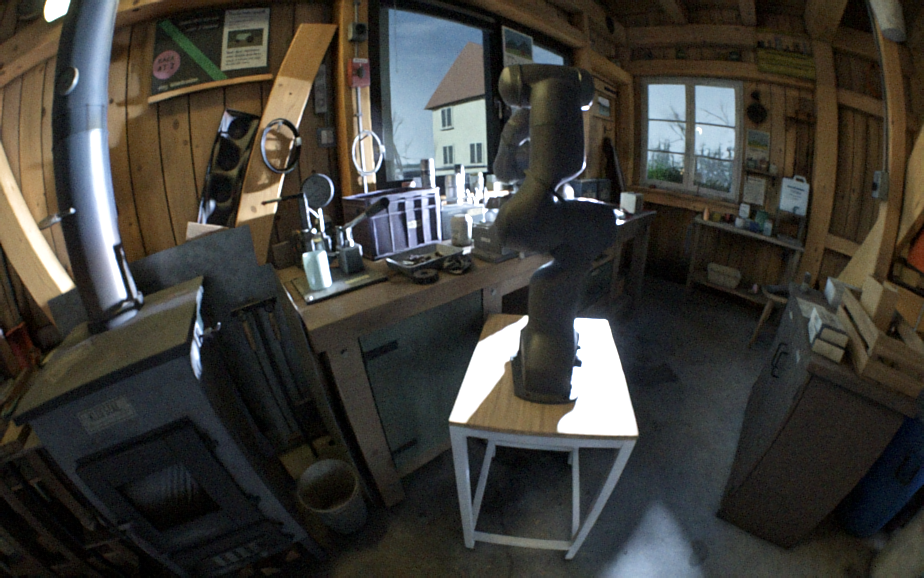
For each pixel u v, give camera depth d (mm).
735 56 1591
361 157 1147
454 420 588
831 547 381
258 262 1027
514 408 611
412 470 1104
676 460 1112
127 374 318
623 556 774
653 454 1172
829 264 1573
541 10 1504
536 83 540
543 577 757
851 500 435
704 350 1838
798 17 930
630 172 2916
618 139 2830
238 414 681
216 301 898
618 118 2733
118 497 284
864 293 493
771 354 1060
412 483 1151
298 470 1155
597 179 2101
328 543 856
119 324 449
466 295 990
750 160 1881
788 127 1522
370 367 821
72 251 320
